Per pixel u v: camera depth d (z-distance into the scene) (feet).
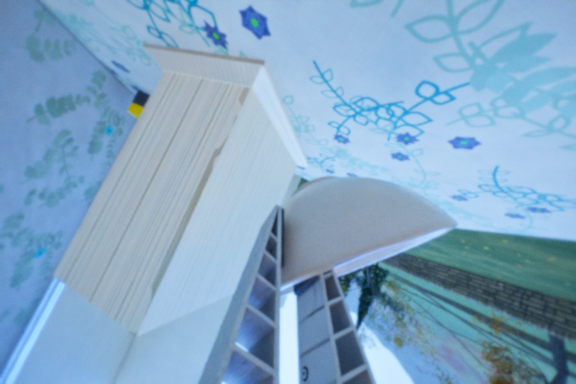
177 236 0.722
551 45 0.397
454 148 0.798
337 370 0.183
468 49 0.456
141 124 0.892
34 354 2.469
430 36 0.459
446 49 0.473
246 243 1.207
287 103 0.931
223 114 0.807
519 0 0.356
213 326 6.629
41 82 1.002
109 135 1.548
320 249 0.265
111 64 1.235
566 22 0.360
